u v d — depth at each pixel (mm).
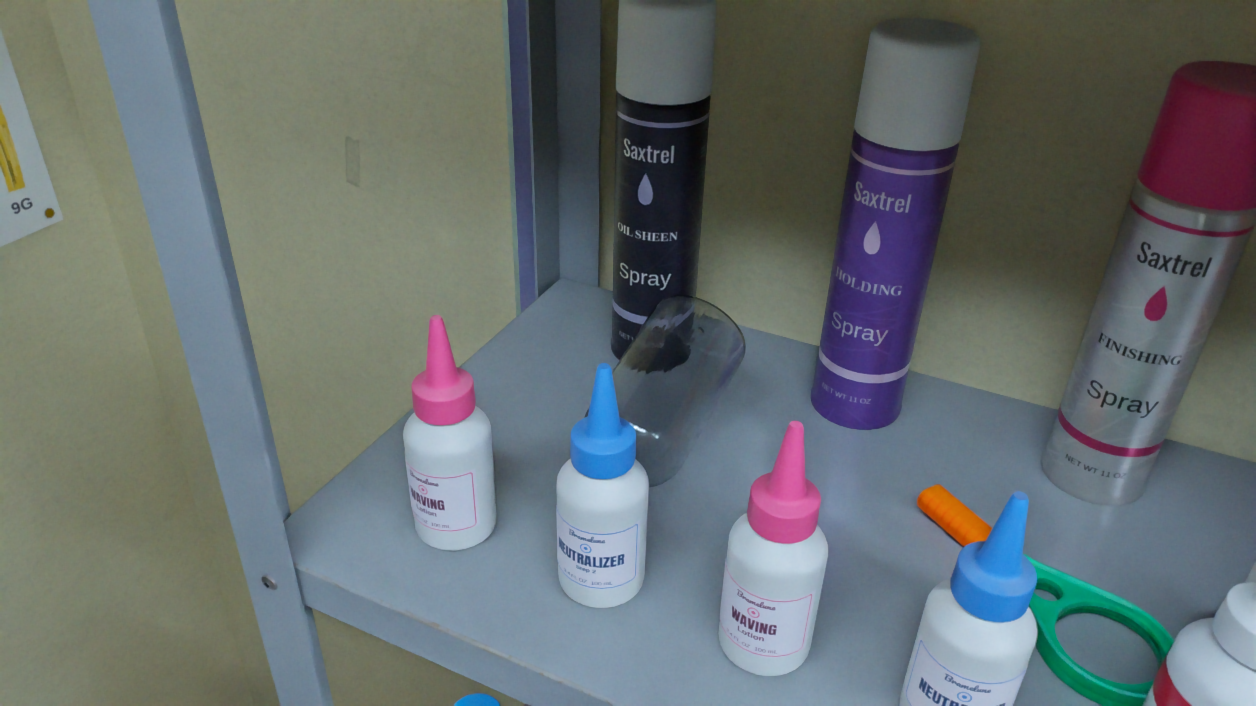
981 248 628
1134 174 566
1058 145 577
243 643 1382
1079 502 558
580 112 684
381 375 956
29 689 1090
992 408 631
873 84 505
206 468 1190
